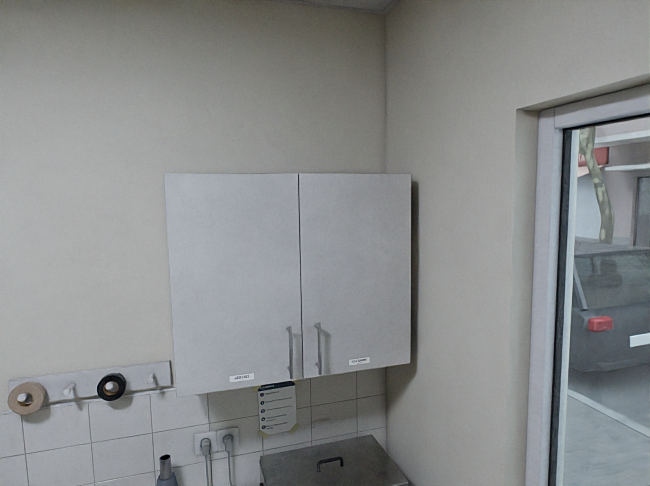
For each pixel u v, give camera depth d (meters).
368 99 1.676
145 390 1.530
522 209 1.057
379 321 1.436
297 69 1.581
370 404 1.805
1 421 1.397
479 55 1.140
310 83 1.601
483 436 1.202
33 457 1.436
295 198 1.308
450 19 1.256
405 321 1.466
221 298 1.271
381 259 1.416
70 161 1.390
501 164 1.080
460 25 1.212
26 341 1.402
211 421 1.607
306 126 1.612
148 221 1.478
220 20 1.485
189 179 1.211
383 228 1.407
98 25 1.375
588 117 0.910
